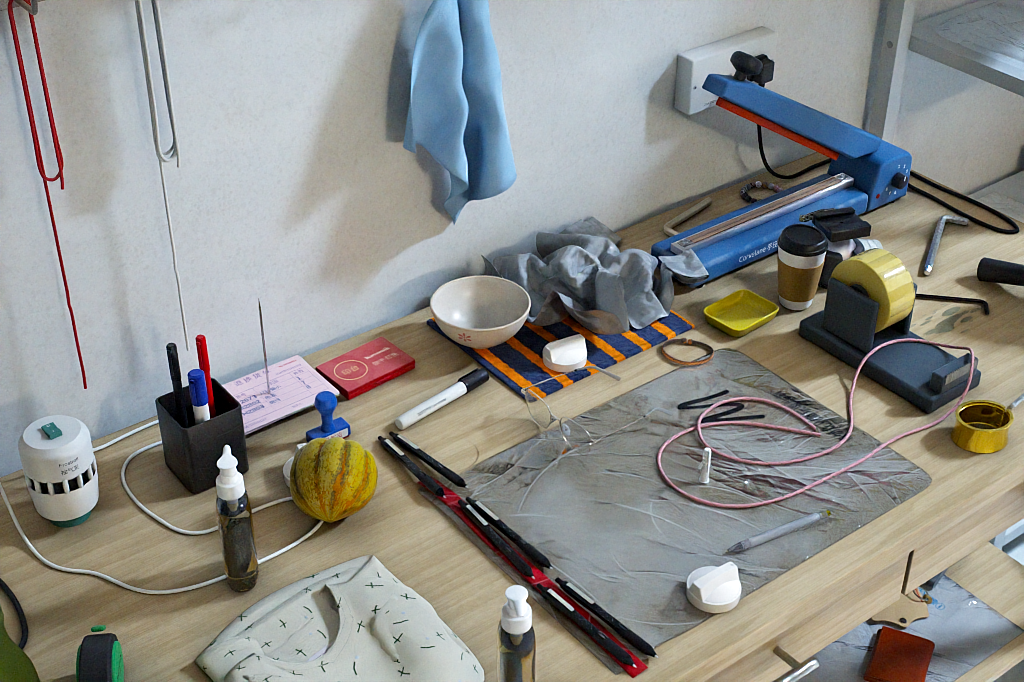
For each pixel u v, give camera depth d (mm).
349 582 1517
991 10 2368
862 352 1856
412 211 1916
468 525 1610
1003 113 2706
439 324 1852
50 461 1542
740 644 1481
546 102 1975
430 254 1972
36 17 1481
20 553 1579
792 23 2216
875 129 2419
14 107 1511
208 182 1700
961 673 2172
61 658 1454
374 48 1758
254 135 1709
